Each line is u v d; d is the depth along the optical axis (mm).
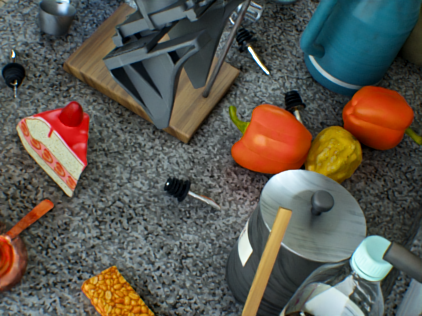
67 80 1301
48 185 1192
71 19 1325
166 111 945
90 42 1332
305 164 1304
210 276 1181
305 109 1399
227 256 1206
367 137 1358
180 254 1187
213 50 986
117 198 1210
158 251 1181
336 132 1301
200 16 885
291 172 1138
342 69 1401
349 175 1305
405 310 1074
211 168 1283
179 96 1320
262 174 1302
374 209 1323
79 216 1178
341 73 1406
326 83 1426
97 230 1173
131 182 1231
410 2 1330
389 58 1395
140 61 922
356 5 1340
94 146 1248
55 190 1190
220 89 1350
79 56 1311
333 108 1417
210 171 1279
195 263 1186
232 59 1417
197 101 1324
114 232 1179
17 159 1202
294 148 1256
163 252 1182
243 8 1222
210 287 1172
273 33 1476
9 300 1085
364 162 1370
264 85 1404
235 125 1341
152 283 1151
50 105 1267
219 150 1305
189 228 1215
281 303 1138
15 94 1225
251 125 1265
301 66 1450
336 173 1291
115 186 1220
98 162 1235
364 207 1320
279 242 939
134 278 1148
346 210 1123
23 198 1170
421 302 1010
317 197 1087
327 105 1417
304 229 1087
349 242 1098
